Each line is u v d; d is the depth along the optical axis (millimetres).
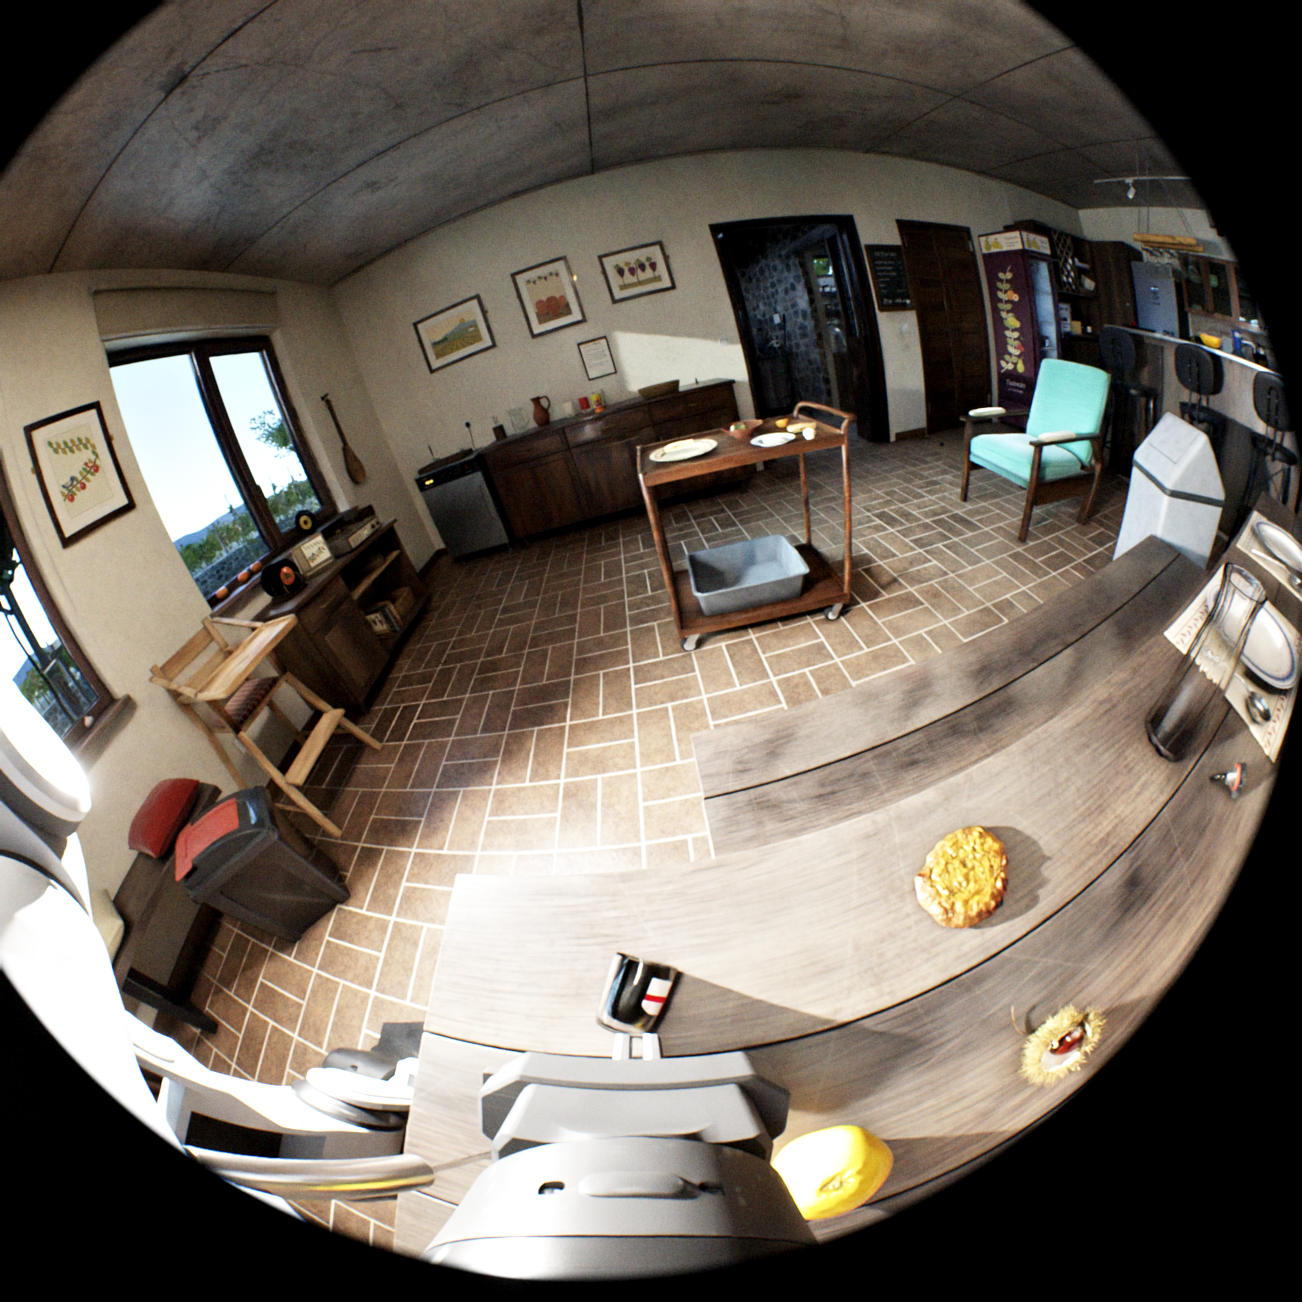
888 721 629
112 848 534
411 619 2479
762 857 284
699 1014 179
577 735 1434
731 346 2860
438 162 1515
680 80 1126
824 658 1369
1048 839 155
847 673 1267
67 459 666
